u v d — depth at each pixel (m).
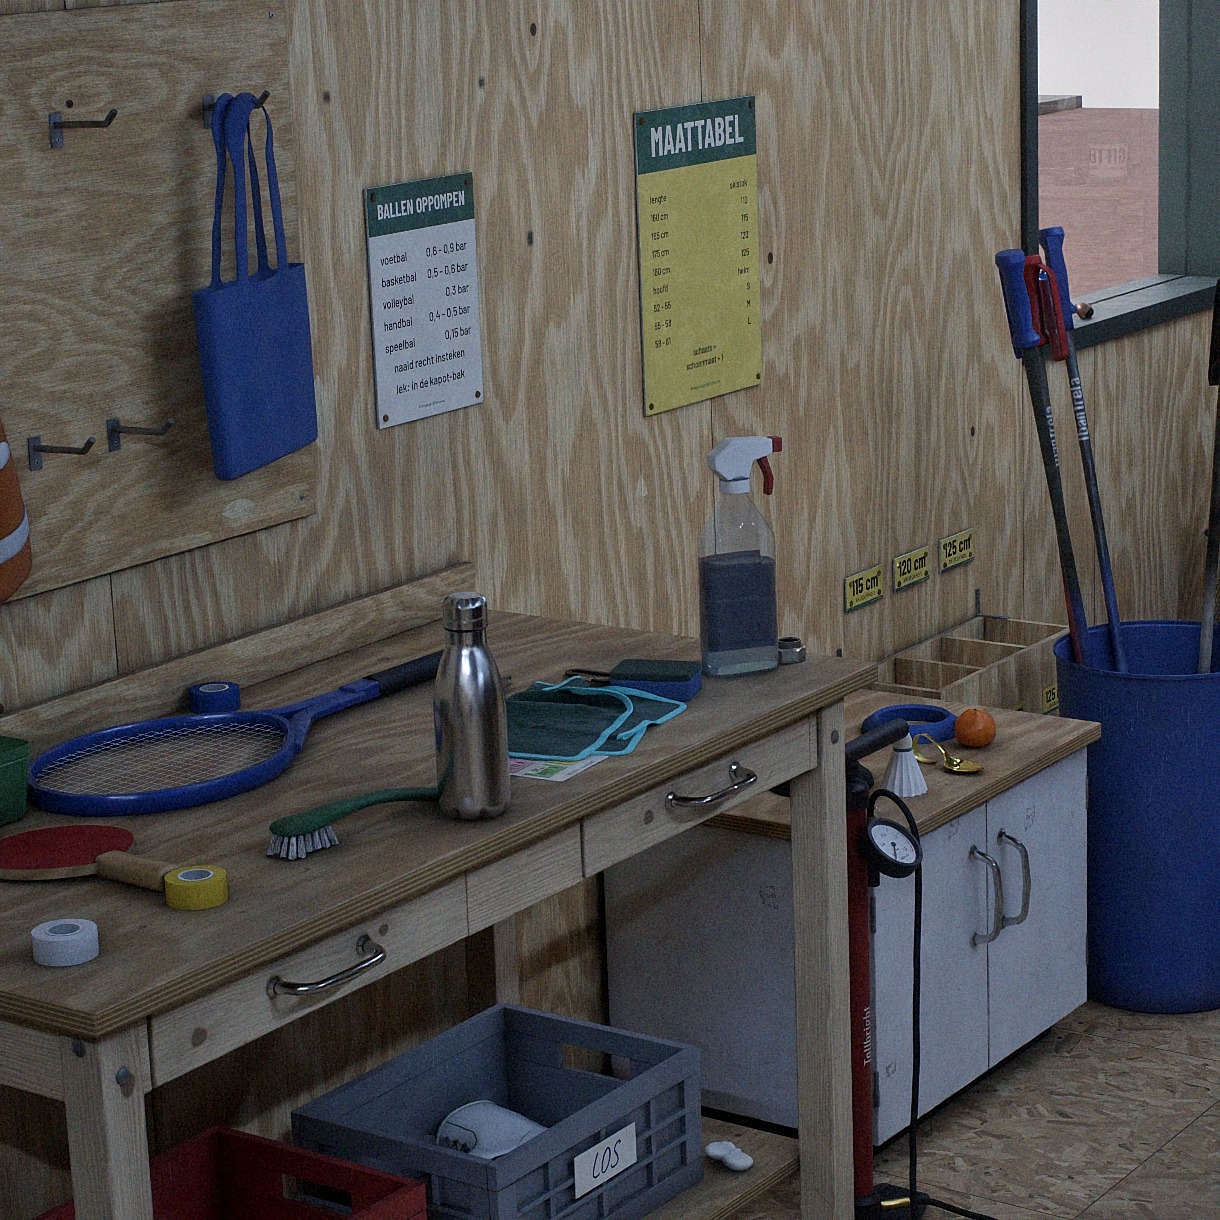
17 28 3.168
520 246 3.937
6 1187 3.356
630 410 4.182
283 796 3.130
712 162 4.272
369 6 3.642
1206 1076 4.394
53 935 2.665
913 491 4.855
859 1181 3.900
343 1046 3.816
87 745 3.296
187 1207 3.315
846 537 4.698
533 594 4.043
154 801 3.085
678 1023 4.202
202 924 2.753
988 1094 4.361
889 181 4.688
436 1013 3.968
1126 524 5.511
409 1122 3.627
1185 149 5.781
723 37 4.270
